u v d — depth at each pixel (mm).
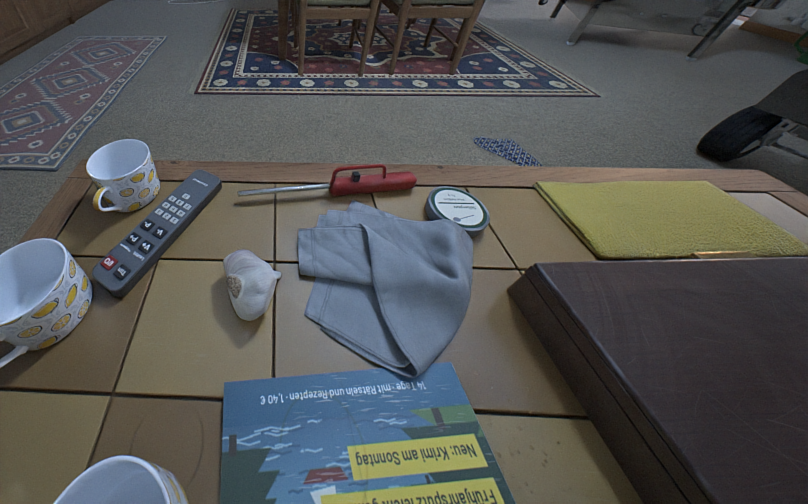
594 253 374
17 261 321
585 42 2111
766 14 2160
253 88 1647
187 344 305
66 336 312
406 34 2271
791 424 209
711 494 186
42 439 252
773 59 1852
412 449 241
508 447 245
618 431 235
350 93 1589
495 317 321
